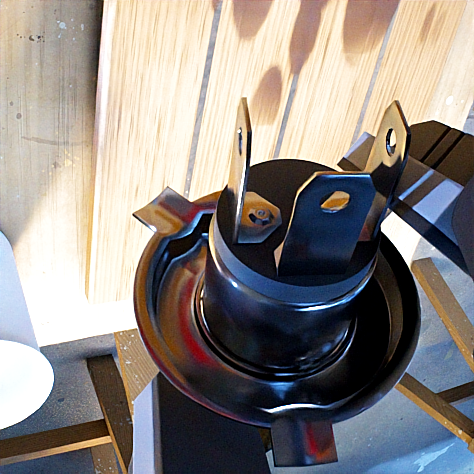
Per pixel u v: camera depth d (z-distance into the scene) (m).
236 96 0.397
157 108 0.380
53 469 1.923
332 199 0.087
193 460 0.091
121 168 0.396
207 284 0.091
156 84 0.370
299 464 0.083
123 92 0.364
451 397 2.135
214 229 0.086
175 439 0.092
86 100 0.400
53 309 0.498
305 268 0.078
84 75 0.389
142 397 0.105
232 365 0.095
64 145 0.413
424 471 3.265
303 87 0.414
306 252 0.075
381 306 0.104
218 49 0.372
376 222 0.081
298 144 0.442
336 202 0.086
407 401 2.620
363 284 0.084
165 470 0.084
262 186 0.087
